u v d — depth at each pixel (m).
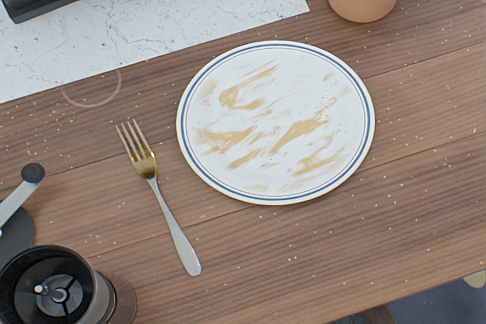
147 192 0.951
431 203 0.941
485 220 0.933
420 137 0.972
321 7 1.040
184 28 1.030
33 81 1.005
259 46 1.001
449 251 0.920
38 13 1.030
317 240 0.927
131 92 0.999
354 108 0.971
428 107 0.986
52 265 0.774
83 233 0.933
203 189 0.951
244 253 0.922
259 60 0.997
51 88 1.003
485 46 1.016
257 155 0.958
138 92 0.999
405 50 1.015
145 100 0.995
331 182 0.934
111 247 0.927
